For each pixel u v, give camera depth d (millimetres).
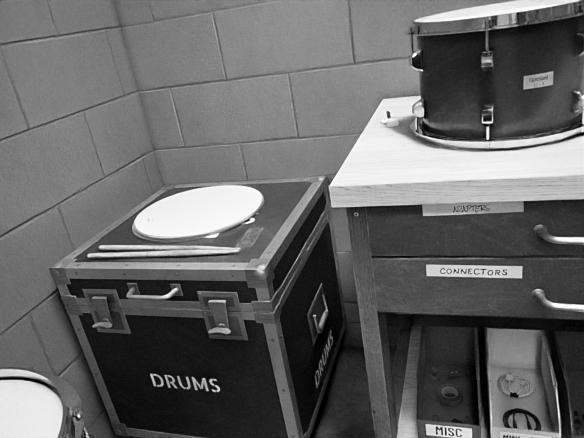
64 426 625
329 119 1534
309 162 1611
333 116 1526
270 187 1547
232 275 1090
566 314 880
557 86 853
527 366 1336
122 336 1275
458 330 1349
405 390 1340
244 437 1307
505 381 1309
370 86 1458
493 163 832
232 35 1508
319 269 1467
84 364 1407
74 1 1407
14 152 1206
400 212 886
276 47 1487
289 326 1208
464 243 878
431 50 916
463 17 1049
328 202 1574
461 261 893
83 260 1257
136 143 1658
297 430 1240
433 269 915
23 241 1224
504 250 863
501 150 885
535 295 874
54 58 1333
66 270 1229
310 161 1609
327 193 1570
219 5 1481
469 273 898
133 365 1310
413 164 889
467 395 1286
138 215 1441
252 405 1248
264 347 1156
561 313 882
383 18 1373
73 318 1297
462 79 882
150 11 1548
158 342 1247
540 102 857
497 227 849
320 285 1465
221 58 1548
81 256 1282
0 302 1159
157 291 1176
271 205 1405
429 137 957
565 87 859
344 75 1466
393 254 925
